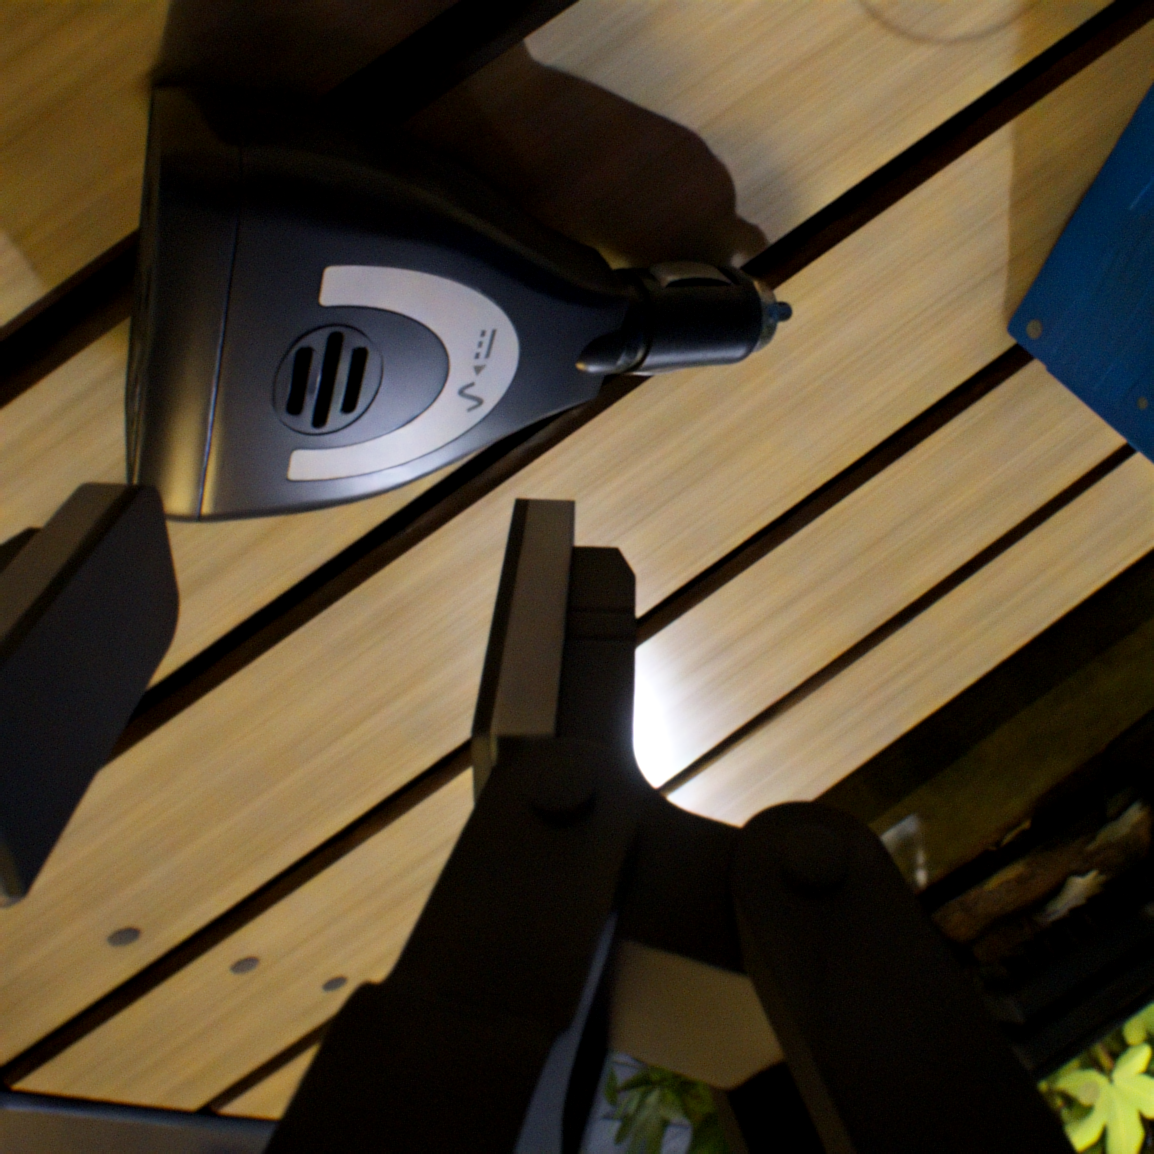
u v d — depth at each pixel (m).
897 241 0.246
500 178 0.190
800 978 0.064
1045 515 0.357
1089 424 0.332
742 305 0.208
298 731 0.250
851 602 0.329
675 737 0.328
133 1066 0.303
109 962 0.270
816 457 0.279
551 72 0.183
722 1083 0.075
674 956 0.071
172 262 0.135
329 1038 0.054
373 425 0.163
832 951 0.066
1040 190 0.258
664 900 0.074
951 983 0.065
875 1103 0.057
